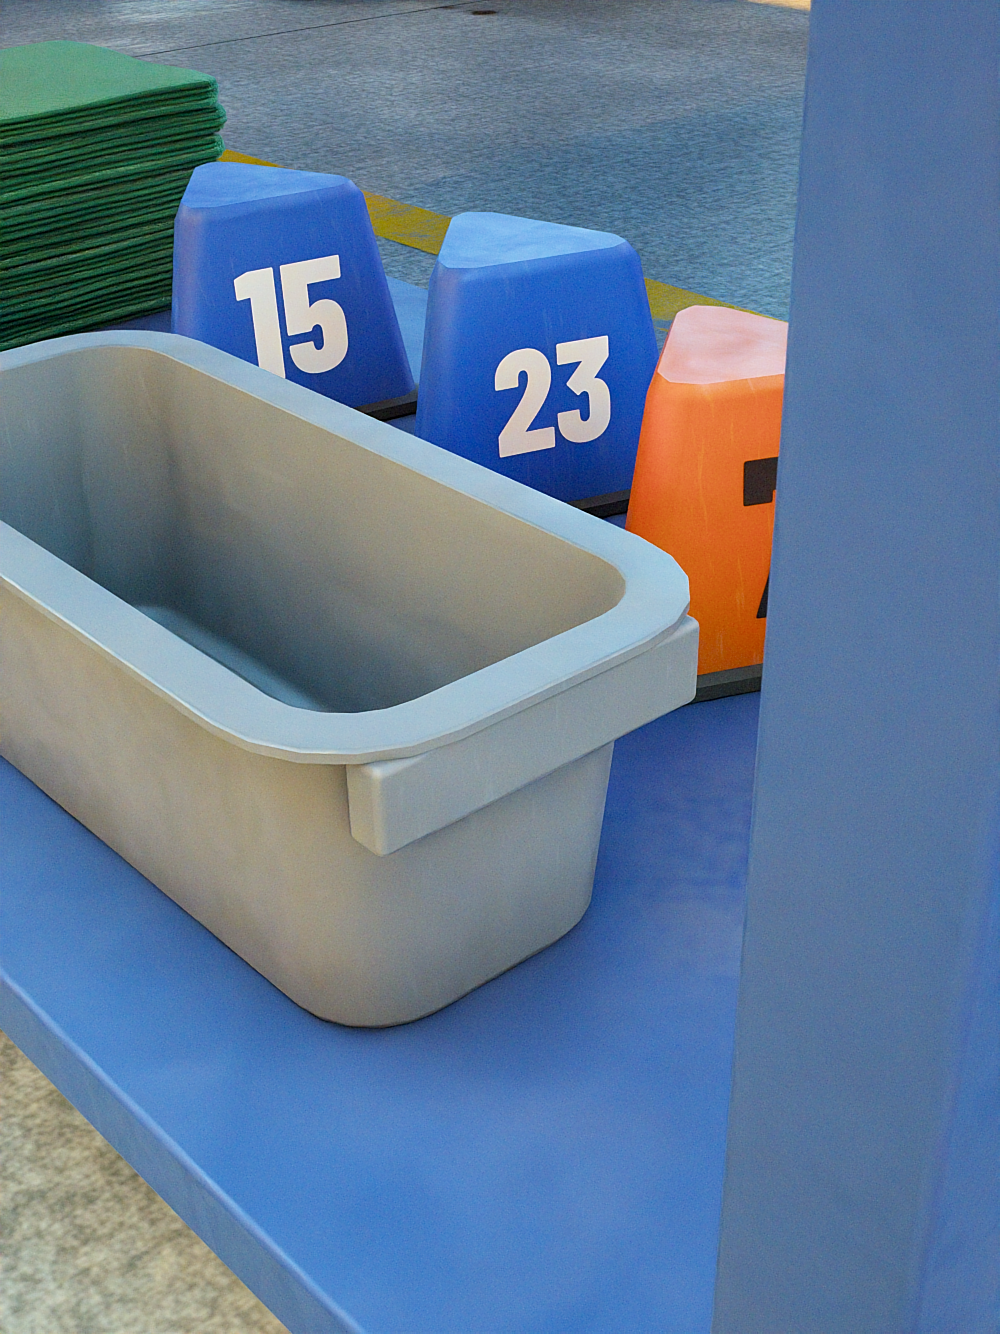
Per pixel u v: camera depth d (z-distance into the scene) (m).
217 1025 0.528
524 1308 0.436
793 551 0.226
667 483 0.654
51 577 0.523
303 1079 0.508
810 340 0.212
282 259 0.886
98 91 1.039
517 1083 0.505
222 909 0.543
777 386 0.652
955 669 0.213
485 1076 0.508
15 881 0.591
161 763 0.532
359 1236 0.456
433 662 0.614
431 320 0.778
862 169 0.198
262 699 0.461
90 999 0.539
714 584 0.674
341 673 0.660
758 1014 0.265
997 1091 0.250
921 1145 0.247
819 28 0.195
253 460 0.665
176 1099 0.501
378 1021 0.518
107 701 0.545
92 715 0.560
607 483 0.835
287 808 0.478
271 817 0.486
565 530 0.548
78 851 0.606
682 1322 0.431
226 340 0.884
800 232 0.208
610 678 0.486
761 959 0.260
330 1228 0.459
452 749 0.453
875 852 0.234
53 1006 0.536
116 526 0.732
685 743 0.663
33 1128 0.793
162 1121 0.493
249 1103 0.499
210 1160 0.480
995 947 0.231
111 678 0.535
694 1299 0.437
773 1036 0.264
